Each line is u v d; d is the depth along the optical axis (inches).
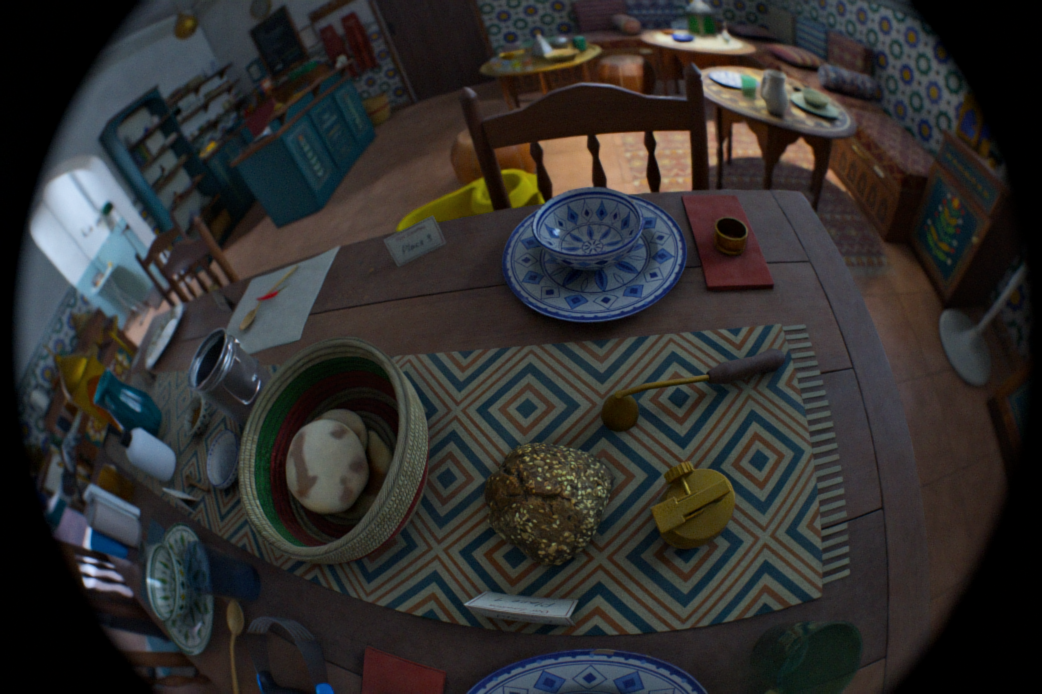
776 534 10.46
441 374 18.29
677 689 7.66
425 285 22.28
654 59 97.28
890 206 42.54
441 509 14.47
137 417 18.84
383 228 82.71
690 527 9.78
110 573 42.35
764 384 13.97
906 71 35.37
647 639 9.75
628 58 90.09
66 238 81.67
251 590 13.16
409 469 12.55
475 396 17.17
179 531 15.08
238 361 16.40
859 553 8.52
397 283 23.09
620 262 19.29
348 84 104.96
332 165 102.75
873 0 32.22
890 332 38.95
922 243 39.53
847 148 51.82
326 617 12.14
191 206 109.70
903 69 36.02
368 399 17.92
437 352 19.22
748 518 11.23
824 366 13.48
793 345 14.47
